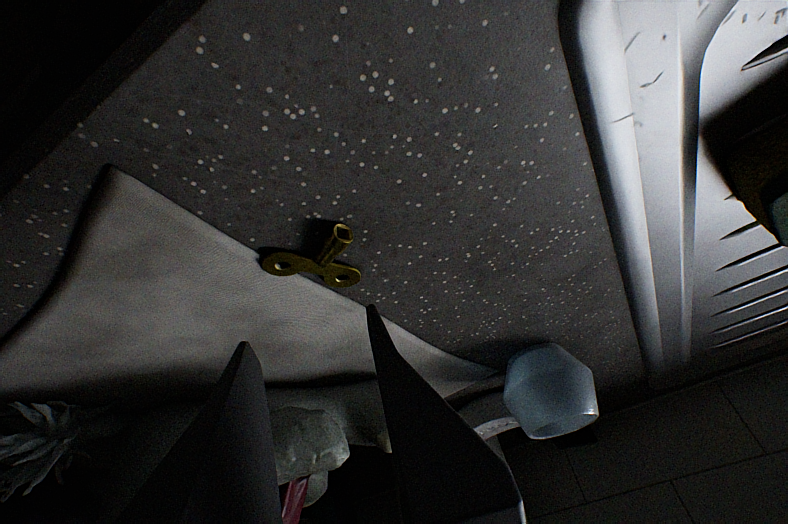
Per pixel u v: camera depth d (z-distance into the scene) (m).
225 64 0.124
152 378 0.257
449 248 0.214
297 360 0.274
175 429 0.262
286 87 0.133
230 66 0.125
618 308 0.307
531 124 0.163
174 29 0.115
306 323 0.240
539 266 0.243
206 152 0.146
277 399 0.275
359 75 0.135
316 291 0.218
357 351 0.279
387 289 0.232
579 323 0.314
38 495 0.337
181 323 0.218
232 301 0.212
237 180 0.157
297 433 0.239
